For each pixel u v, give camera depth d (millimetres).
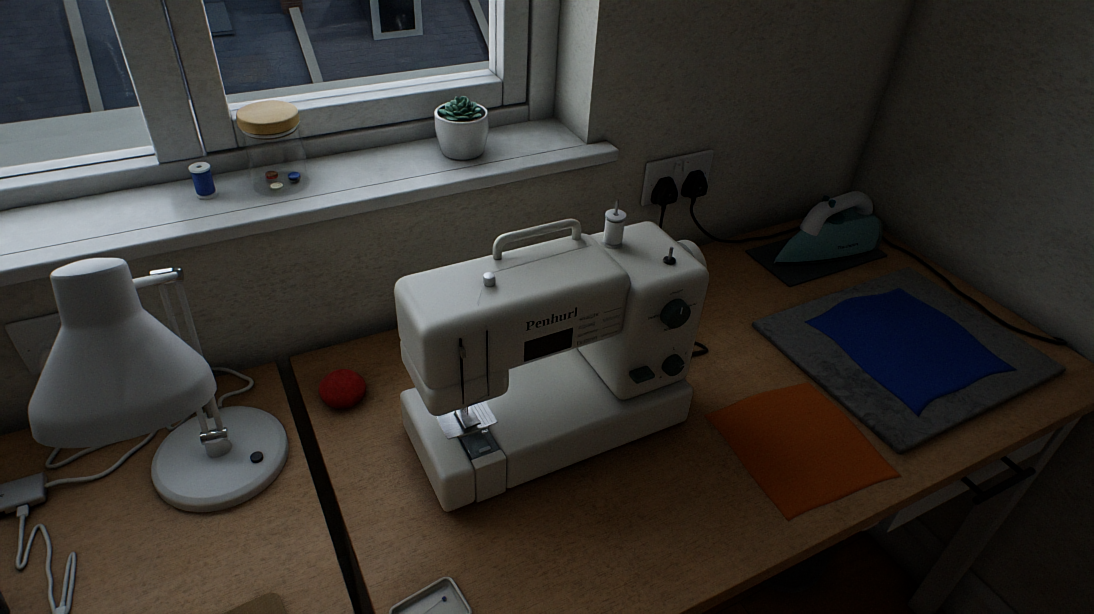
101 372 537
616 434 978
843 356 1170
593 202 1263
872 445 1036
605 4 1049
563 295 823
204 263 993
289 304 1095
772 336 1202
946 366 1161
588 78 1124
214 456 937
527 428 933
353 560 1398
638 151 1243
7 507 874
